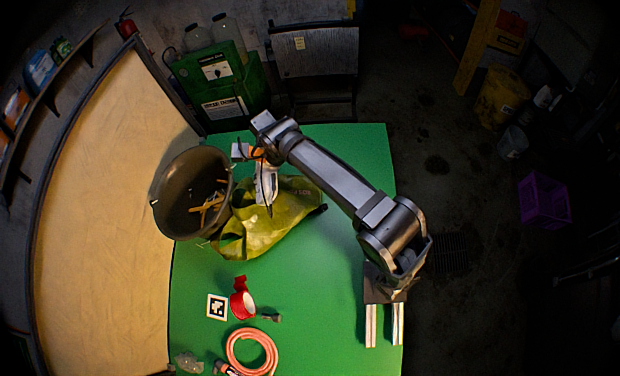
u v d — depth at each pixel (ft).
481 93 5.065
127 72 1.469
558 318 1.875
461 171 5.047
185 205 2.353
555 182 3.753
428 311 3.799
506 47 3.777
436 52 7.453
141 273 1.794
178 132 2.577
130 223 1.732
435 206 4.752
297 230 2.432
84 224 1.107
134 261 1.722
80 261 0.984
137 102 1.741
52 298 0.525
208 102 4.682
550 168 4.689
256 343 1.925
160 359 1.638
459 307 3.705
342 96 6.481
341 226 2.404
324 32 3.839
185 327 2.007
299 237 2.397
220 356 1.854
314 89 6.645
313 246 2.341
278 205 2.253
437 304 3.830
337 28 3.736
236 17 4.111
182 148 2.698
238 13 4.010
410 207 0.883
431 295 3.937
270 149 1.316
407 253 1.024
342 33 3.847
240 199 2.345
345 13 4.173
